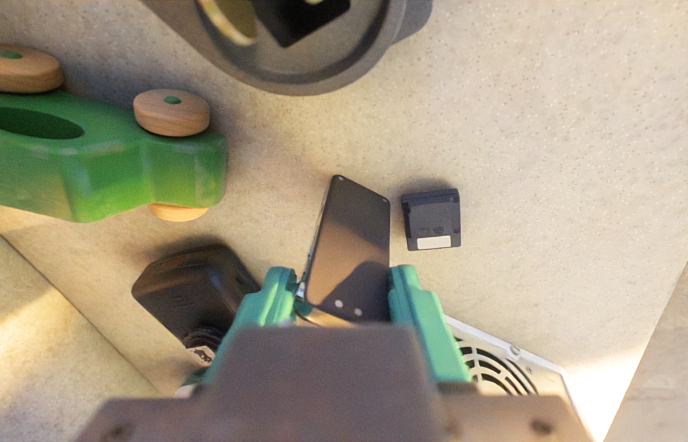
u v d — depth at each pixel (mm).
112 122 164
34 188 150
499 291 242
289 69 128
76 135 161
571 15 144
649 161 177
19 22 170
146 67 176
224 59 114
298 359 52
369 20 115
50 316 287
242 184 212
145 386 372
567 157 180
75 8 163
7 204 157
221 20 81
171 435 65
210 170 175
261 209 222
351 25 116
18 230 257
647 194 188
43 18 168
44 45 175
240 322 114
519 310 251
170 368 356
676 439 1954
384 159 192
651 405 1794
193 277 217
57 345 290
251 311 119
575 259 219
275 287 134
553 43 151
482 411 68
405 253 230
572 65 155
